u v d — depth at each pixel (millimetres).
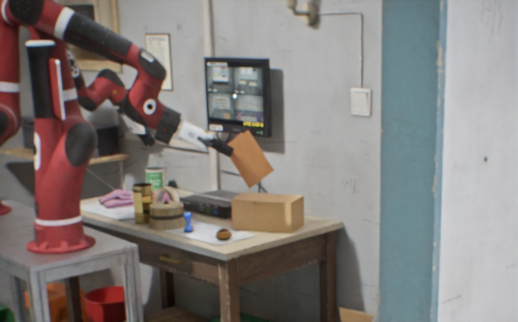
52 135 2447
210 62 3077
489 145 1468
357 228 2852
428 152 1362
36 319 2399
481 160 1458
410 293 1455
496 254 1560
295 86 2908
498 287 1589
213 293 3503
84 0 3512
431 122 1345
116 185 3835
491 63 1422
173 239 2676
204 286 3536
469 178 1440
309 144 2923
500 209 1539
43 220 2497
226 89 3049
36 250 2493
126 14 3495
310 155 2931
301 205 2796
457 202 1426
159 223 2787
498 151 1494
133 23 3475
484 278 1543
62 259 2427
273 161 3069
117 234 2956
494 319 1601
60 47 2578
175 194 2921
